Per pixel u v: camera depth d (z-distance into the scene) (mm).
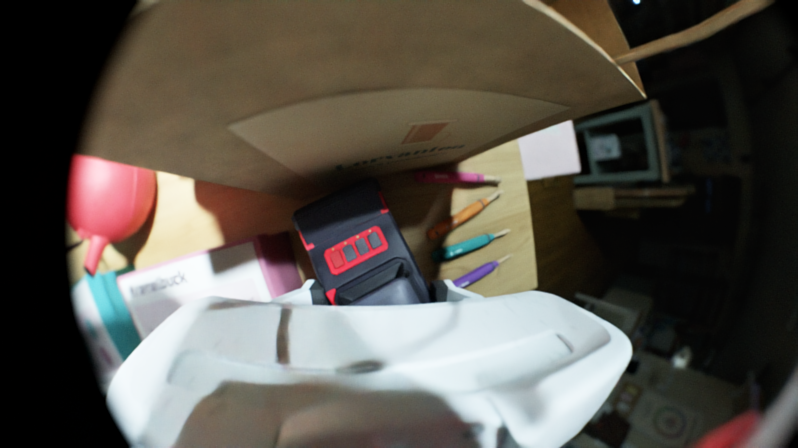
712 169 1845
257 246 108
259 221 162
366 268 112
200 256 79
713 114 2670
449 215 282
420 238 264
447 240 284
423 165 216
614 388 1044
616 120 1204
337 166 110
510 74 52
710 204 3629
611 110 2398
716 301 1422
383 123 70
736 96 976
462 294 121
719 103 2070
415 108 65
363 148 94
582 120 1857
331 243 111
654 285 2223
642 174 1162
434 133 104
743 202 1419
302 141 57
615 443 666
